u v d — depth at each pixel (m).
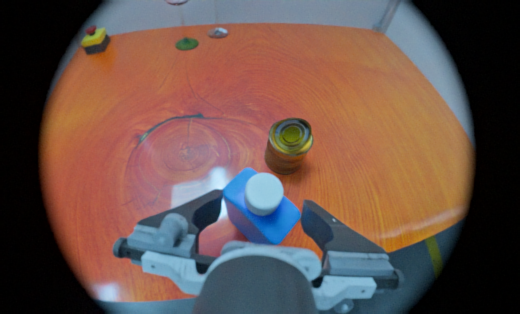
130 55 0.525
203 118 0.417
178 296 0.250
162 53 0.534
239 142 0.391
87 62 0.506
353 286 0.095
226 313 0.056
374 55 0.619
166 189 0.330
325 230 0.148
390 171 0.381
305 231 0.173
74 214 0.290
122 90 0.447
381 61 0.603
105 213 0.298
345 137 0.418
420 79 0.578
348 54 0.602
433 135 0.447
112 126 0.390
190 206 0.150
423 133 0.447
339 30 0.693
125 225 0.293
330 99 0.478
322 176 0.365
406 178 0.375
